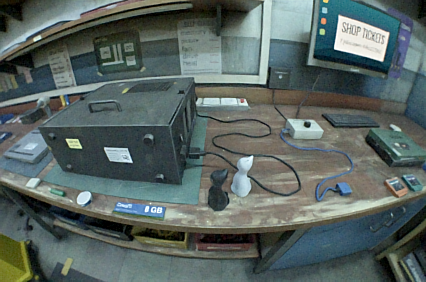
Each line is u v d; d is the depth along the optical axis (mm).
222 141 588
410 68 631
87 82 863
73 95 913
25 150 503
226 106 790
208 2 466
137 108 406
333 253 590
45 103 736
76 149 377
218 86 858
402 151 381
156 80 649
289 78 767
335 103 829
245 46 735
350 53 534
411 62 608
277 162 484
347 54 539
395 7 465
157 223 329
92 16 445
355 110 822
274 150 534
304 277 673
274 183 416
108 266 747
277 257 544
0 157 488
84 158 393
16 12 526
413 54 576
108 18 474
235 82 817
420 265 334
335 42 522
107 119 360
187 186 418
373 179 376
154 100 448
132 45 746
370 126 635
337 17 464
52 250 742
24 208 604
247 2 450
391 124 670
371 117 743
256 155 510
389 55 494
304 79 797
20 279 419
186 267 792
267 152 527
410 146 398
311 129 561
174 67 812
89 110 394
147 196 388
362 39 489
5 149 546
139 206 357
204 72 817
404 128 627
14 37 649
